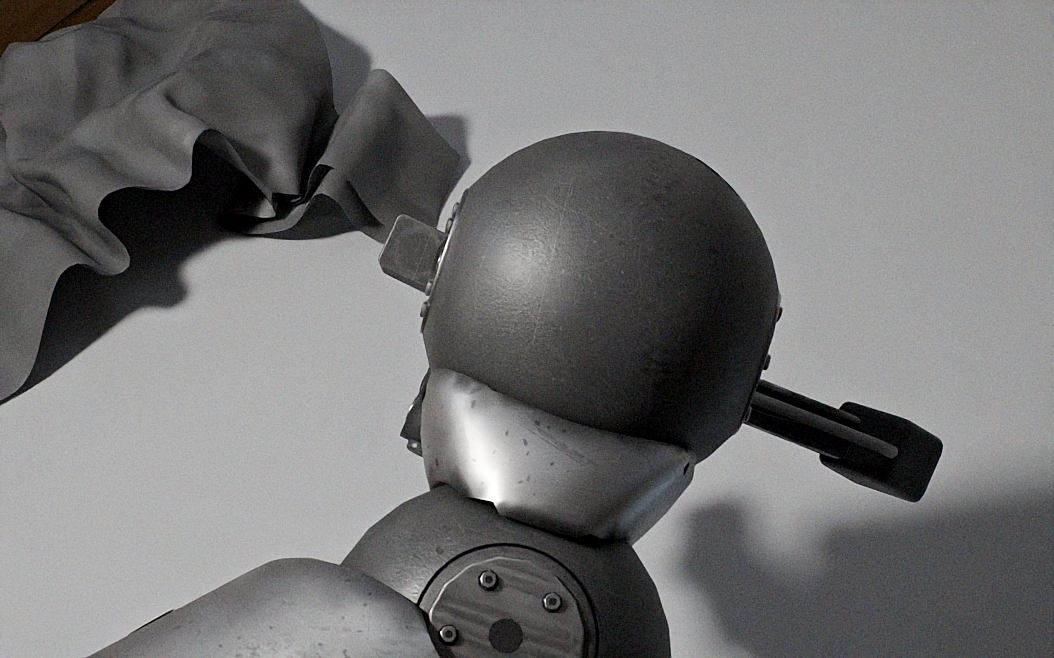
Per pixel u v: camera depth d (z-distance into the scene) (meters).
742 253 0.625
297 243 1.058
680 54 1.126
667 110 1.104
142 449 0.991
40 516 0.972
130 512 0.972
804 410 0.744
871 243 1.053
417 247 0.749
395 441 0.992
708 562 0.954
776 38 1.131
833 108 1.103
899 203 1.067
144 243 1.059
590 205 0.615
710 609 0.941
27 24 2.048
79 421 1.001
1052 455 0.983
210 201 1.074
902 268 1.045
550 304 0.610
